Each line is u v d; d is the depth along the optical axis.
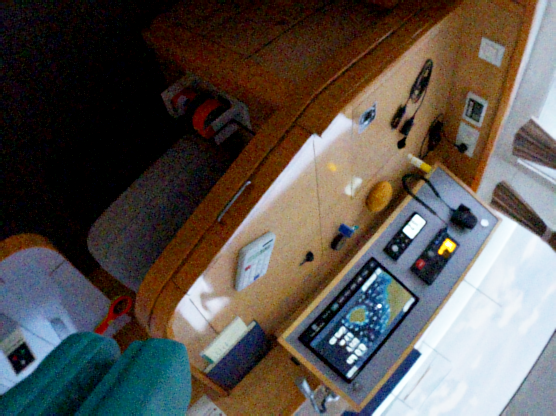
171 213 1.217
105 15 1.216
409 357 2.034
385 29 1.093
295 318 1.517
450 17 1.183
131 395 0.067
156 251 1.247
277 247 1.130
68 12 1.113
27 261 1.011
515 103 1.580
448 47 1.296
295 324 1.413
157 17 1.358
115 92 1.417
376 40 1.070
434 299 1.485
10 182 1.263
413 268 1.503
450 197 1.648
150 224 1.170
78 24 1.163
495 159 1.792
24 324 1.102
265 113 1.070
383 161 1.377
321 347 1.381
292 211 1.082
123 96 1.444
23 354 1.036
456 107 1.562
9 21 0.982
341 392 1.334
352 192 1.316
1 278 0.964
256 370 1.501
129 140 1.329
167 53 1.236
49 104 1.239
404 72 1.140
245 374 1.467
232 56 1.123
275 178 0.942
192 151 1.201
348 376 1.349
